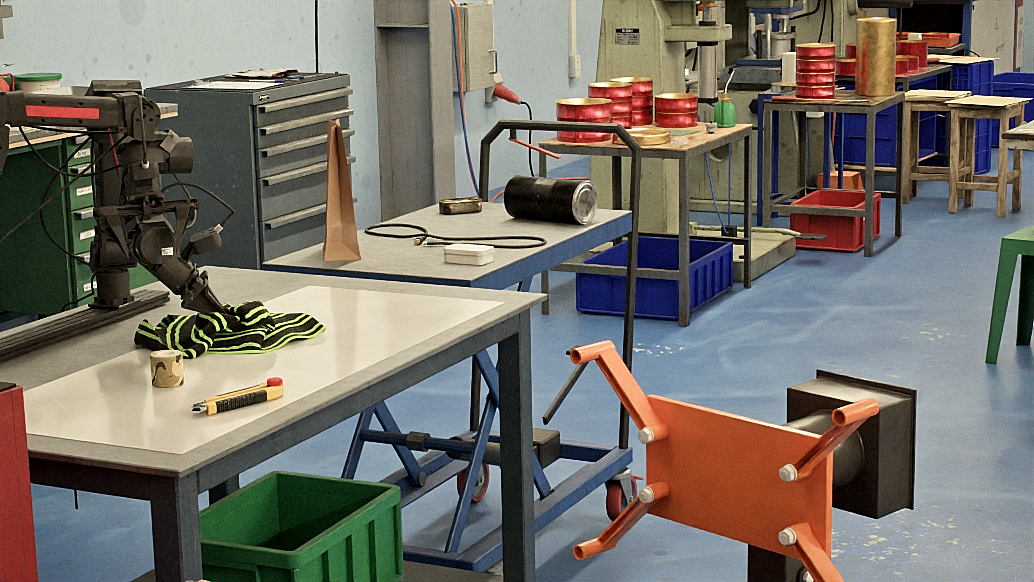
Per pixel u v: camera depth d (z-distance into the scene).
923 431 5.384
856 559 4.381
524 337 3.566
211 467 2.647
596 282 6.914
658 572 4.326
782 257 7.789
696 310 6.971
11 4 6.394
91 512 4.833
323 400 2.870
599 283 6.910
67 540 4.627
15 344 3.169
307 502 3.740
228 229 7.033
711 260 7.050
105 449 2.640
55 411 2.837
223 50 7.549
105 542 4.607
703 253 7.324
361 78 8.553
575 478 4.417
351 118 8.498
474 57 9.212
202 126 6.991
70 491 5.008
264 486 3.716
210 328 3.178
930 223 8.625
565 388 4.809
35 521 4.773
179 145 3.109
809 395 2.559
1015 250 6.023
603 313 6.933
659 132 6.784
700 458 2.437
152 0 7.103
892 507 2.529
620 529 2.526
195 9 7.356
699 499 2.451
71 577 4.375
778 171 8.905
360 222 8.641
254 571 3.350
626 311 4.611
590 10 10.851
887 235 8.357
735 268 7.433
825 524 2.301
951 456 5.146
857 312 6.883
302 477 3.732
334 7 8.295
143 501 4.912
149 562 4.462
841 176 8.655
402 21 8.659
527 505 3.636
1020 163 8.884
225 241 7.051
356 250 3.956
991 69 9.947
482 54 9.288
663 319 6.830
